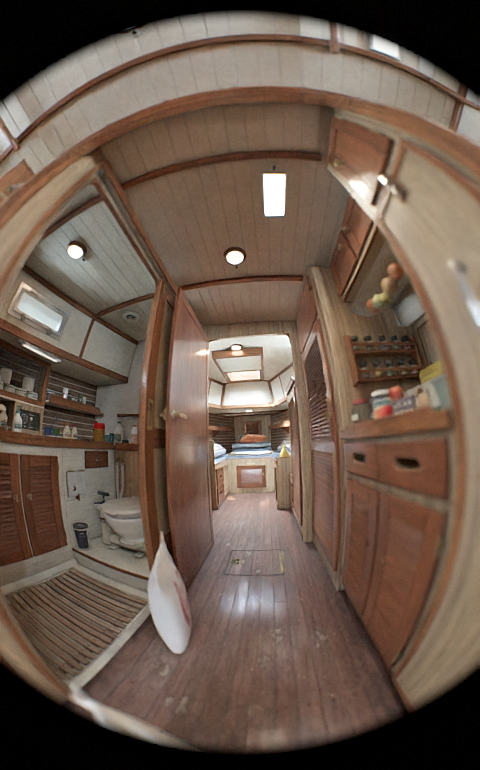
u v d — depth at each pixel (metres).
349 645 0.285
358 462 0.691
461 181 0.089
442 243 0.203
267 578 0.914
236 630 0.482
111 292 1.273
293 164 0.568
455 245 0.175
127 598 0.595
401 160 0.181
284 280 1.326
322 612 0.538
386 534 0.418
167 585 0.463
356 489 0.678
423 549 0.250
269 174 0.620
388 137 0.168
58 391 1.437
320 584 0.773
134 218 0.704
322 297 1.074
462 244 0.159
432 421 0.308
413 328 0.959
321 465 1.198
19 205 0.184
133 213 0.687
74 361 1.284
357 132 0.239
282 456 2.527
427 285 0.280
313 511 1.349
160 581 0.440
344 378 0.943
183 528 0.934
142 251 0.893
